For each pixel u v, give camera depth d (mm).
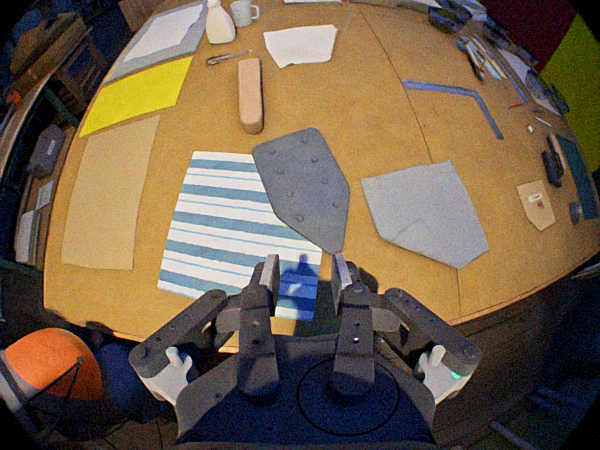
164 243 434
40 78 816
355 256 425
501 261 412
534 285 387
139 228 444
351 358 65
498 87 600
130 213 453
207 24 553
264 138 502
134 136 520
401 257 423
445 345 71
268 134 505
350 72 571
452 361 66
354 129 508
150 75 600
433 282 407
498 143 511
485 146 505
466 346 68
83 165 502
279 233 438
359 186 466
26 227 957
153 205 459
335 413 53
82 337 1054
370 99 539
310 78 561
